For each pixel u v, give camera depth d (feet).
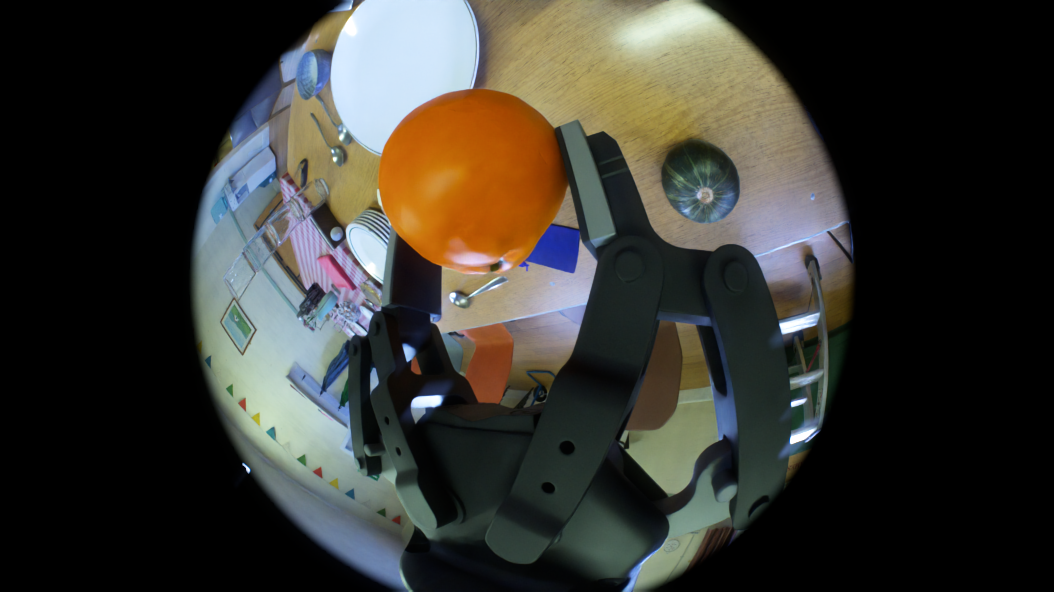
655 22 0.322
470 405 0.219
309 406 7.020
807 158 0.306
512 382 10.451
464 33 0.490
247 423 4.150
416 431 0.182
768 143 0.397
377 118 0.875
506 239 0.210
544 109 0.692
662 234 0.841
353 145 1.090
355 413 0.242
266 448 4.429
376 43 0.559
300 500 3.824
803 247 1.980
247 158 4.600
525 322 6.450
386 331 0.234
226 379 3.983
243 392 4.610
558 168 0.203
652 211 0.799
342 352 8.428
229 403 3.665
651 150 0.650
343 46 0.527
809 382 1.450
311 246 2.675
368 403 0.249
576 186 0.171
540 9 0.410
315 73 0.686
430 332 0.289
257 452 3.852
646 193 0.763
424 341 0.280
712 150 0.436
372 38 0.534
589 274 1.138
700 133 0.526
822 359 1.323
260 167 5.346
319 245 2.454
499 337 4.228
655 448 5.269
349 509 5.989
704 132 0.517
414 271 0.282
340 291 3.388
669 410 1.857
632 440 5.967
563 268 1.165
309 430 6.584
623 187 0.168
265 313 6.553
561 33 0.467
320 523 3.421
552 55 0.537
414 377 0.225
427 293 0.293
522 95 0.677
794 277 2.356
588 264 1.099
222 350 4.218
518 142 0.170
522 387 10.449
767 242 0.612
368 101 0.812
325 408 7.488
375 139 0.932
